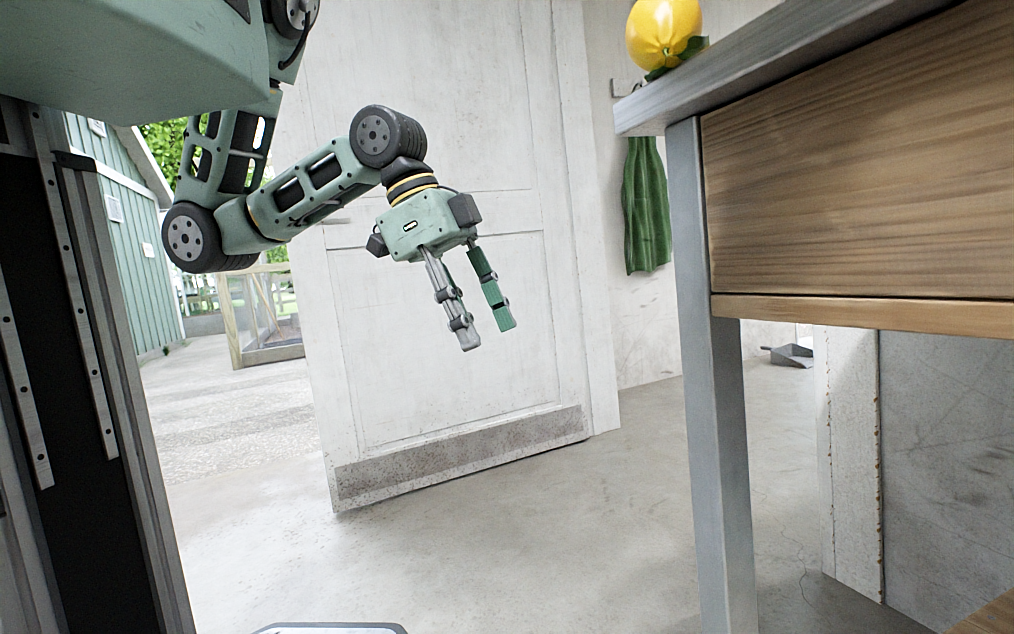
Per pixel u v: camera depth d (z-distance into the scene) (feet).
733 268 1.234
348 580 3.995
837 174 0.960
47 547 1.328
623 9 8.001
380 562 4.195
